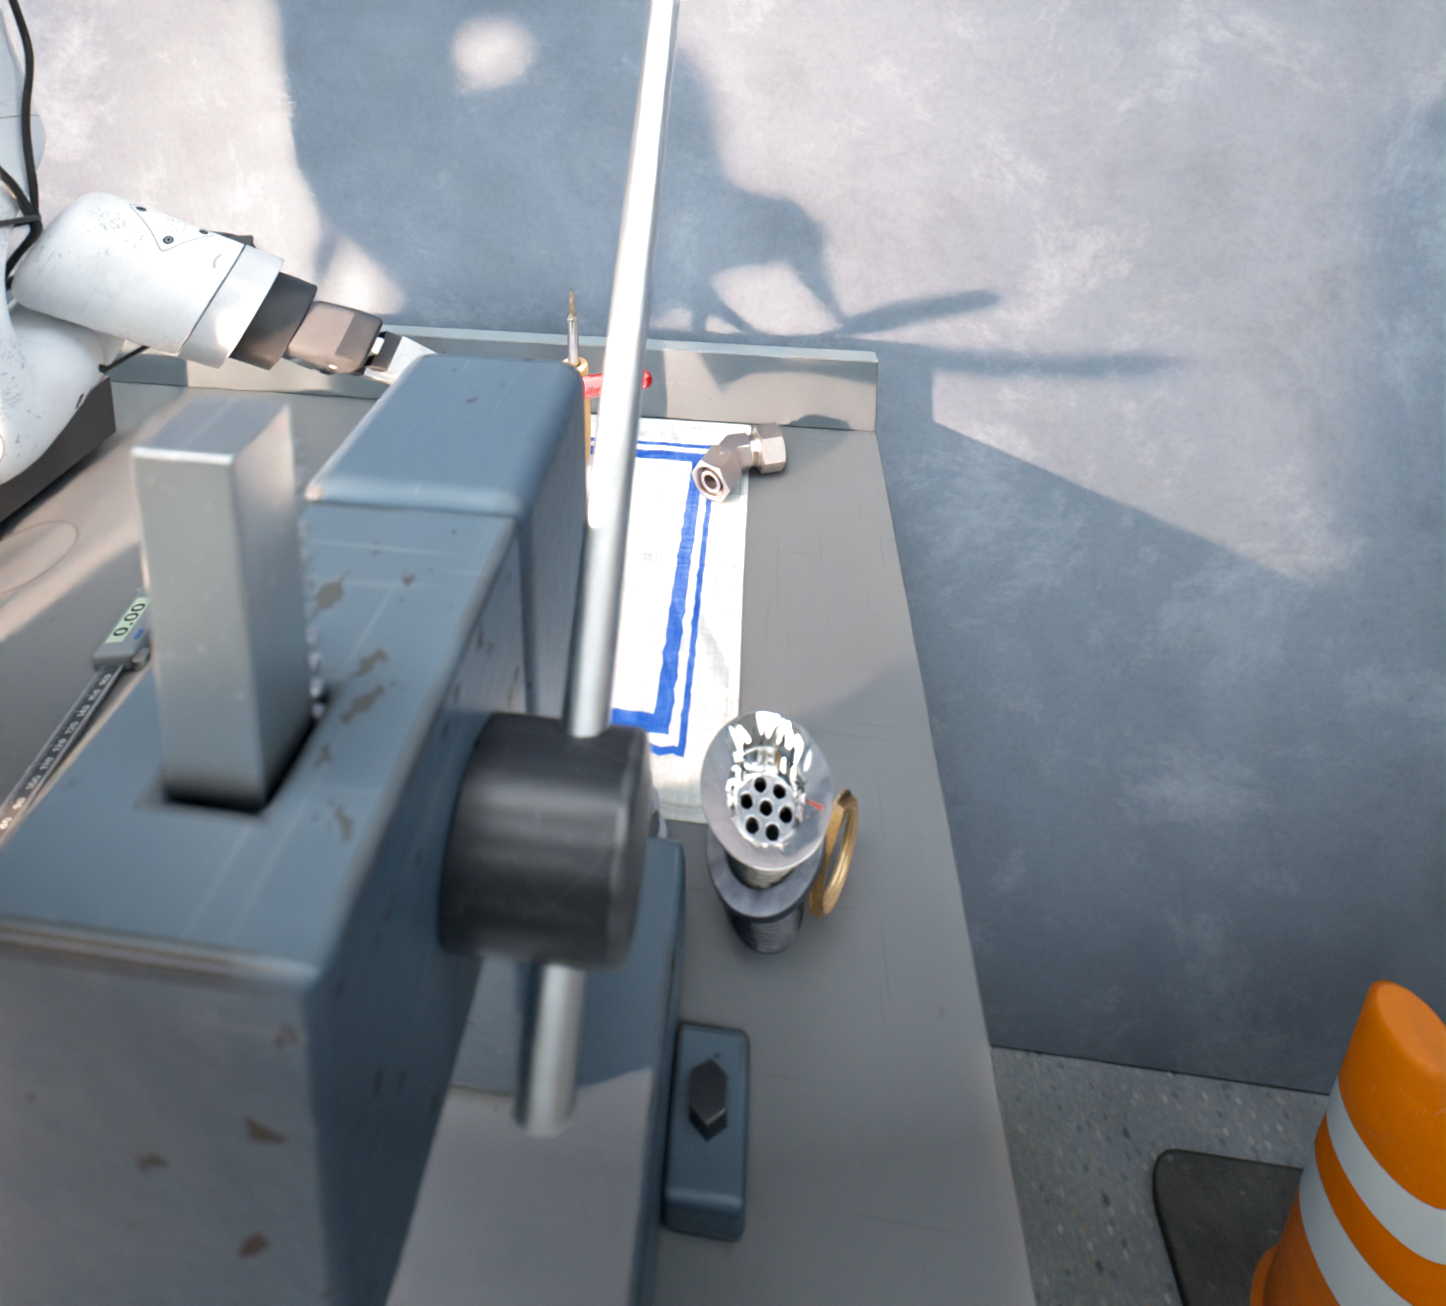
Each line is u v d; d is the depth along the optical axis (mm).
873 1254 293
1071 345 786
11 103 439
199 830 169
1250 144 742
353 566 237
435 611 221
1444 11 708
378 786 177
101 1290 161
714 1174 302
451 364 342
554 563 297
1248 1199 788
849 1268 290
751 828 411
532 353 783
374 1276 166
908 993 364
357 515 257
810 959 376
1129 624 820
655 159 322
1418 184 730
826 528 638
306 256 867
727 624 552
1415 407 758
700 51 788
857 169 786
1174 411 784
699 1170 303
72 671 521
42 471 669
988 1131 323
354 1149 157
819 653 531
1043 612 828
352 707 195
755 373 760
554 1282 256
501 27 807
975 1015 357
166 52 852
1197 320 769
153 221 477
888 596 574
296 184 856
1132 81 746
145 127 867
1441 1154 598
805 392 757
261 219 867
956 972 371
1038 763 852
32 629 551
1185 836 845
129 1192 156
